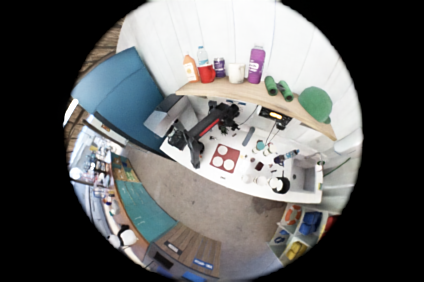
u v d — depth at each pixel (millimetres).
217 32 162
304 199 260
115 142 1664
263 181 444
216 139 753
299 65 124
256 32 109
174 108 484
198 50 279
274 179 425
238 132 779
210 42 222
